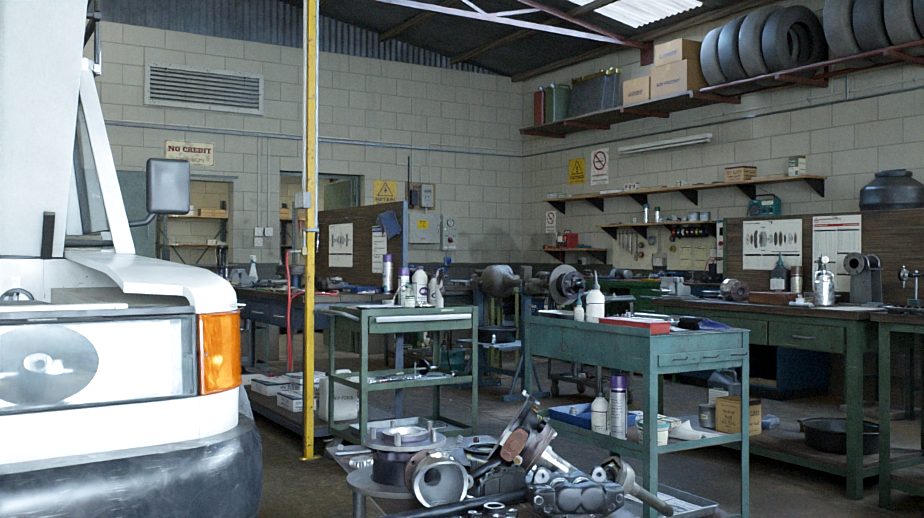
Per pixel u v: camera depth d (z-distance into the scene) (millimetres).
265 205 8876
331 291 4933
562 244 9465
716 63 7081
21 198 2286
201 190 11677
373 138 9534
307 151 4619
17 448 1372
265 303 5323
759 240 5047
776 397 6550
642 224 8354
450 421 4843
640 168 8760
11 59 2034
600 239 9301
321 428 4734
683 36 8250
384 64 9610
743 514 3086
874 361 6498
